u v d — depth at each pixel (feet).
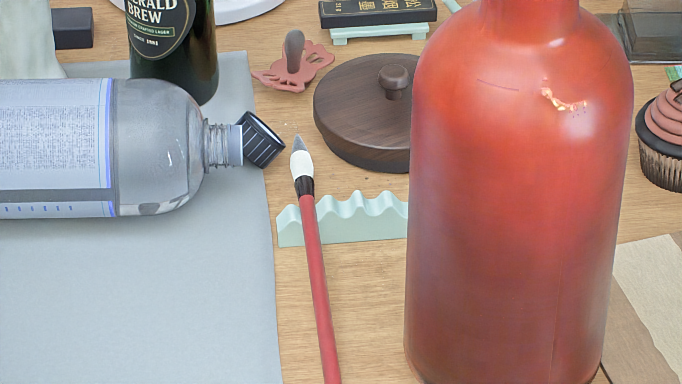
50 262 3.448
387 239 3.510
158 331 3.299
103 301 3.362
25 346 3.268
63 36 3.993
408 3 4.032
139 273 3.423
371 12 4.003
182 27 3.675
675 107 3.549
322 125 3.671
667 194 3.620
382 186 3.640
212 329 3.303
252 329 3.303
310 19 4.115
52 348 3.264
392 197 3.481
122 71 3.942
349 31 4.008
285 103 3.862
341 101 3.709
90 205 3.423
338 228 3.475
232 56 3.987
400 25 4.027
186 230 3.522
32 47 3.702
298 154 3.565
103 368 3.224
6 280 3.408
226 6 4.058
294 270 3.441
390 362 3.246
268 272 3.425
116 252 3.471
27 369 3.222
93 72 3.939
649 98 3.876
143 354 3.252
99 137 3.365
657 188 3.635
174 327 3.307
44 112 3.376
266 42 4.042
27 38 3.685
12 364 3.232
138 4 3.651
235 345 3.270
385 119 3.661
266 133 3.591
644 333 3.285
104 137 3.365
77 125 3.368
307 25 4.096
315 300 3.295
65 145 3.361
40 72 3.740
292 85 3.883
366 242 3.505
